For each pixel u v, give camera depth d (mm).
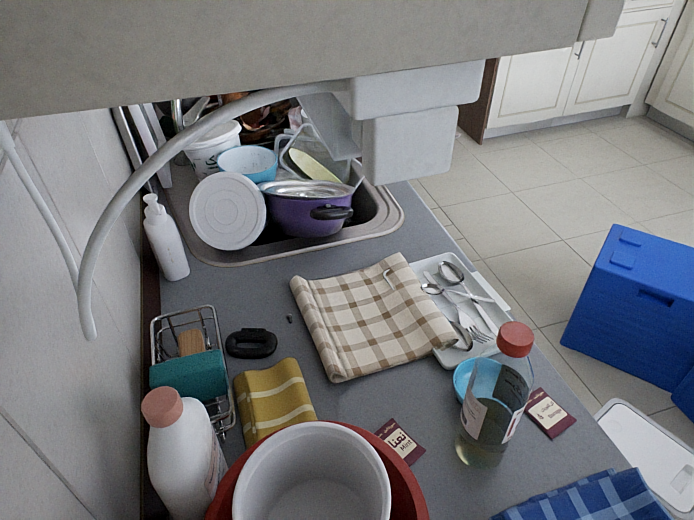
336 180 1143
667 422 1656
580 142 3138
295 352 763
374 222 1022
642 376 1768
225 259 927
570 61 2923
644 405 1704
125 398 598
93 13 137
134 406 631
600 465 627
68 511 382
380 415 680
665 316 1585
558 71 2941
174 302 847
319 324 765
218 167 1014
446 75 199
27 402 353
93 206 650
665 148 3067
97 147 754
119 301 672
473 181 2799
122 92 152
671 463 1140
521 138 3188
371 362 734
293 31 156
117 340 619
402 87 196
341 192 963
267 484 494
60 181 538
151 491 586
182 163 1187
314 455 513
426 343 750
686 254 1668
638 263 1634
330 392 708
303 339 783
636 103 3332
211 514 489
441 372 734
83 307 250
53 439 381
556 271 2221
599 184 2765
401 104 201
